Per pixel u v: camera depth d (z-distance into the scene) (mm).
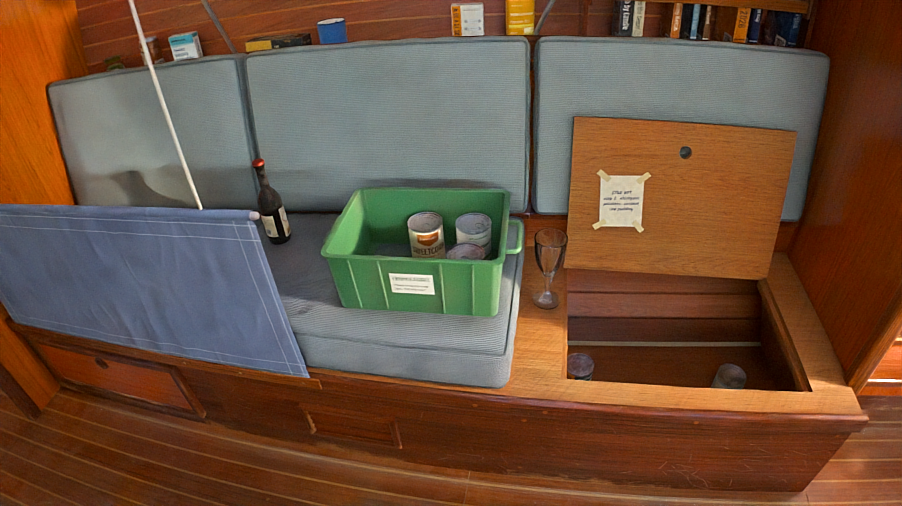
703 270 1215
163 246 878
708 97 1087
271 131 1282
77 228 901
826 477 1048
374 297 1012
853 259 937
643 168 1150
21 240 975
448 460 1176
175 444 1284
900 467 1023
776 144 1056
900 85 767
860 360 865
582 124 1140
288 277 1150
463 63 1141
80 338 1172
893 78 787
